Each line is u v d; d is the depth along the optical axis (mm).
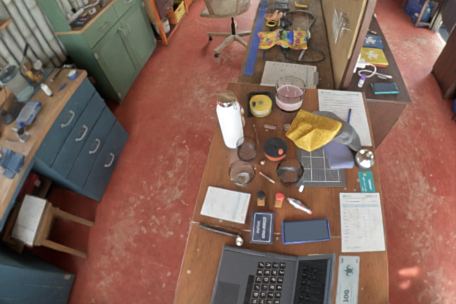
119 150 1816
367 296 547
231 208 754
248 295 562
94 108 1500
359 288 567
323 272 470
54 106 1155
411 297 1122
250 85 1144
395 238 1421
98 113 1546
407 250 1350
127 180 1755
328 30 1625
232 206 759
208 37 3046
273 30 1686
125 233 1467
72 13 1732
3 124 1055
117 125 1784
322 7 1942
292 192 798
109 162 1680
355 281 583
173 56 2801
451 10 2642
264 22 1761
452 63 2113
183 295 564
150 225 1524
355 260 628
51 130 1118
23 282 752
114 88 2111
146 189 1713
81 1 1880
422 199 1596
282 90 1037
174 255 1391
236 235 692
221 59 2739
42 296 841
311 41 1595
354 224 709
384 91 1229
